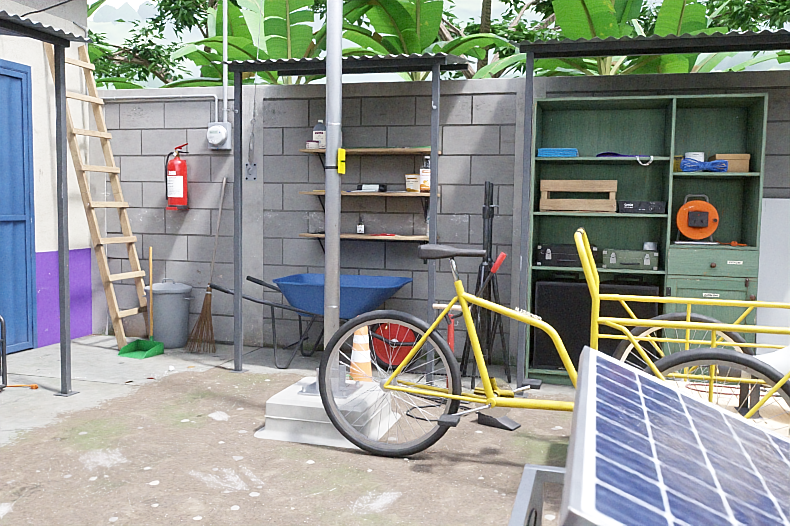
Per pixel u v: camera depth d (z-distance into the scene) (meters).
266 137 5.511
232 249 5.656
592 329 2.613
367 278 5.241
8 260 5.185
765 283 4.515
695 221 4.401
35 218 5.394
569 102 4.532
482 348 4.577
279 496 2.790
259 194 5.556
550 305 4.595
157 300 5.452
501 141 5.045
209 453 3.250
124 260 5.924
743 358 2.413
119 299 5.964
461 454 3.292
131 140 5.826
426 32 8.021
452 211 5.171
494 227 5.101
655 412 1.422
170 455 3.217
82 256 5.900
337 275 3.610
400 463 3.165
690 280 4.314
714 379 2.519
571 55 4.803
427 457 3.245
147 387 4.365
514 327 5.108
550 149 4.488
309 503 2.730
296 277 5.246
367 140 5.303
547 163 4.909
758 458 1.393
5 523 2.521
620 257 4.482
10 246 5.192
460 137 5.117
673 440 1.277
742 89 4.621
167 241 5.805
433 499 2.785
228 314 5.706
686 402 1.624
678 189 4.756
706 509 1.003
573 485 0.890
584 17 6.362
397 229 5.288
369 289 4.632
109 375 4.652
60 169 4.076
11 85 5.155
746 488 1.173
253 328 5.651
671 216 4.779
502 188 5.068
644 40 3.988
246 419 3.765
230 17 9.981
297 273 5.525
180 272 5.794
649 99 4.350
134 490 2.824
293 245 5.518
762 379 2.410
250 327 5.657
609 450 1.084
